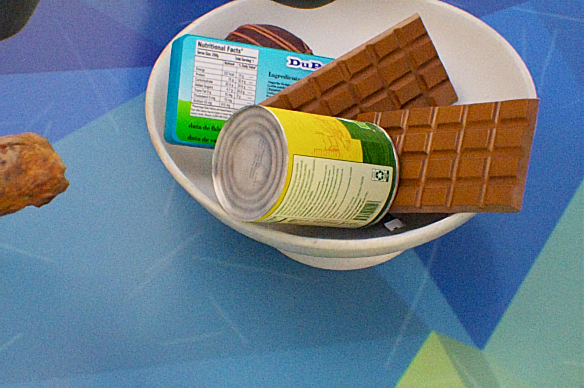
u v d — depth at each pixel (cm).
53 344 78.9
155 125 77.7
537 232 84.5
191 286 82.0
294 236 70.1
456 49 85.8
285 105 78.0
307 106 78.6
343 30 88.6
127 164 90.6
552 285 81.1
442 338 78.3
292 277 82.3
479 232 84.7
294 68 79.4
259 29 84.9
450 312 79.8
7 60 99.6
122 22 102.7
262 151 69.2
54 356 78.3
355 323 79.4
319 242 69.7
